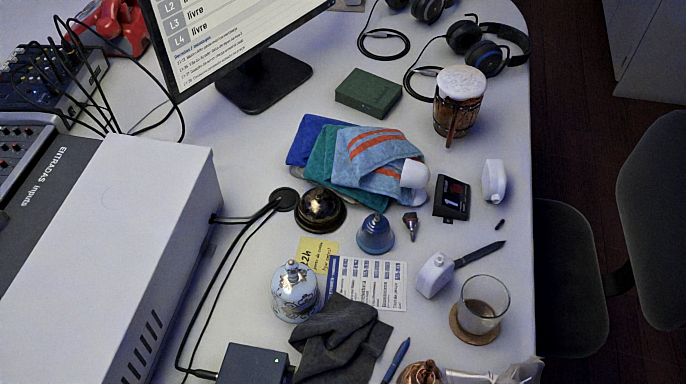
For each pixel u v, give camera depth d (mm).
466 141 1243
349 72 1388
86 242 871
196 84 1172
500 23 1455
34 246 940
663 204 1148
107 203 919
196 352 932
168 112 1293
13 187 1008
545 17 2849
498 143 1240
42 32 1480
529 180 1175
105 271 839
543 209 1486
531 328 965
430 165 1198
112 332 778
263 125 1269
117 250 862
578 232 1442
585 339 1264
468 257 1038
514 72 1394
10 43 1449
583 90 2500
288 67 1378
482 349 940
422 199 1128
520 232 1091
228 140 1239
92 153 1073
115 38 1381
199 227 1012
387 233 1033
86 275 834
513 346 944
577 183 2160
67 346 765
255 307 985
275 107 1307
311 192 1085
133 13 1413
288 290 918
